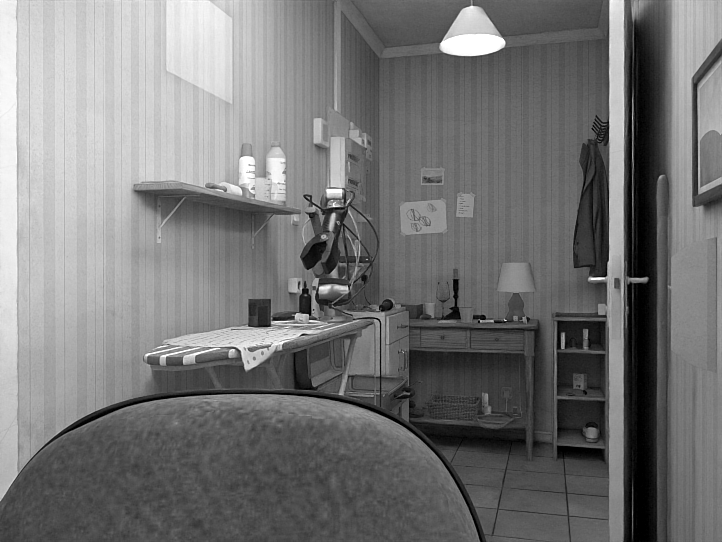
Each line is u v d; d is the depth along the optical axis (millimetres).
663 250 1587
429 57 4251
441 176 4232
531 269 4083
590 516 2864
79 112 1564
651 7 2231
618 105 1868
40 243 1444
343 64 3579
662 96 2015
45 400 1459
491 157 4146
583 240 3707
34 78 1427
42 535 505
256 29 2512
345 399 595
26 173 1405
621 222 1866
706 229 1453
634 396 2571
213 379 1910
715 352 1366
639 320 2518
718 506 1349
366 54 4031
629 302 2299
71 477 519
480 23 2912
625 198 1951
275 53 2687
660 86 2051
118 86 1706
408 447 547
